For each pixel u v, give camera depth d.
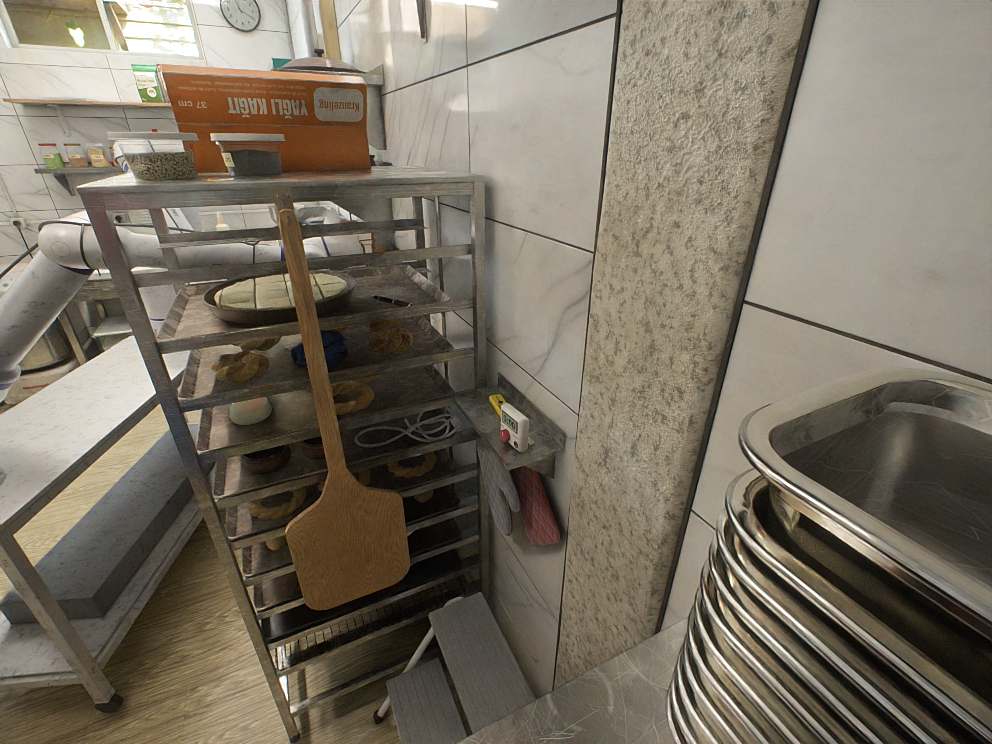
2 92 3.019
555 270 0.827
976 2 0.304
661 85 0.532
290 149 1.056
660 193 0.564
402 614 1.493
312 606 1.200
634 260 0.623
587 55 0.644
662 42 0.521
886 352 0.389
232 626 1.769
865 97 0.367
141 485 2.010
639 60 0.555
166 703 1.526
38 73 3.054
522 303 0.967
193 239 1.160
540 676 1.316
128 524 1.806
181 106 0.924
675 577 0.694
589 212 0.708
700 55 0.481
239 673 1.613
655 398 0.638
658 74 0.533
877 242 0.379
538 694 1.363
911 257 0.361
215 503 1.018
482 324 1.109
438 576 1.481
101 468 2.617
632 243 0.622
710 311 0.527
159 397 0.864
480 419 1.019
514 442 0.909
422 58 1.202
